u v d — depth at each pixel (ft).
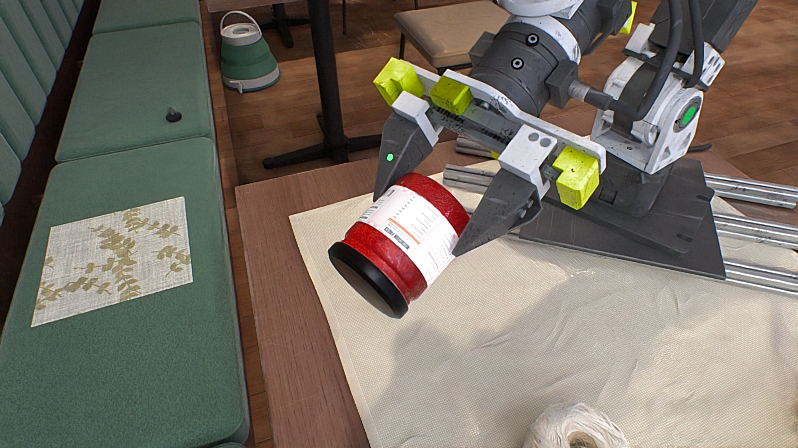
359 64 8.416
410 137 1.086
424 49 5.375
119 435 2.259
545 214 1.795
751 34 9.121
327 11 5.096
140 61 5.166
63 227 3.292
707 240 1.687
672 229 1.687
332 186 2.079
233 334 2.706
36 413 2.342
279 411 1.354
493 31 5.625
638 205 1.700
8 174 3.321
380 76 1.122
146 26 5.960
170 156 3.887
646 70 1.468
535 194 0.960
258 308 1.614
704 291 1.635
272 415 1.347
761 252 1.760
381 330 1.537
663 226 1.699
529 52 0.982
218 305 2.810
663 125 1.487
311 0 4.978
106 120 4.301
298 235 1.855
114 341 2.632
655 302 1.605
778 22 9.522
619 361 1.448
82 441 2.241
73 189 3.595
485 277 1.693
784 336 1.503
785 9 10.013
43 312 2.776
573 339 1.506
